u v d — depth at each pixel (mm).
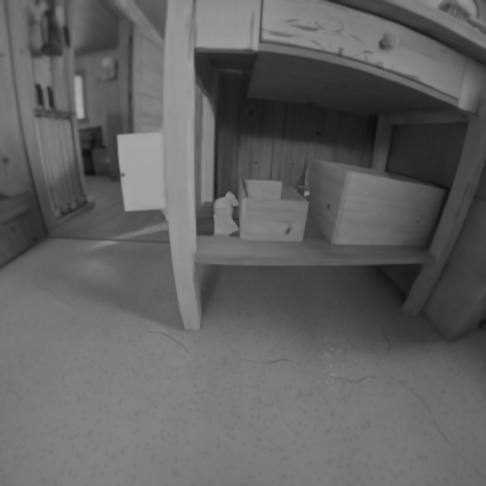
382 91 380
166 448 271
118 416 305
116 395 343
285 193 702
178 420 322
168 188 376
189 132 338
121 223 1189
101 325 507
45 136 945
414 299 577
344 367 447
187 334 530
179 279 466
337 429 312
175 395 370
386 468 234
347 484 222
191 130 351
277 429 320
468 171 388
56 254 804
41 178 885
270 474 246
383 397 362
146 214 1351
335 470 245
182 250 434
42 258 758
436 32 244
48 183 1081
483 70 279
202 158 769
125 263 808
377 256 497
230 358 474
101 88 2771
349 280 798
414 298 577
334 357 477
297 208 512
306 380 421
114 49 2493
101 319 526
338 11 251
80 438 249
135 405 333
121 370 399
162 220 1266
